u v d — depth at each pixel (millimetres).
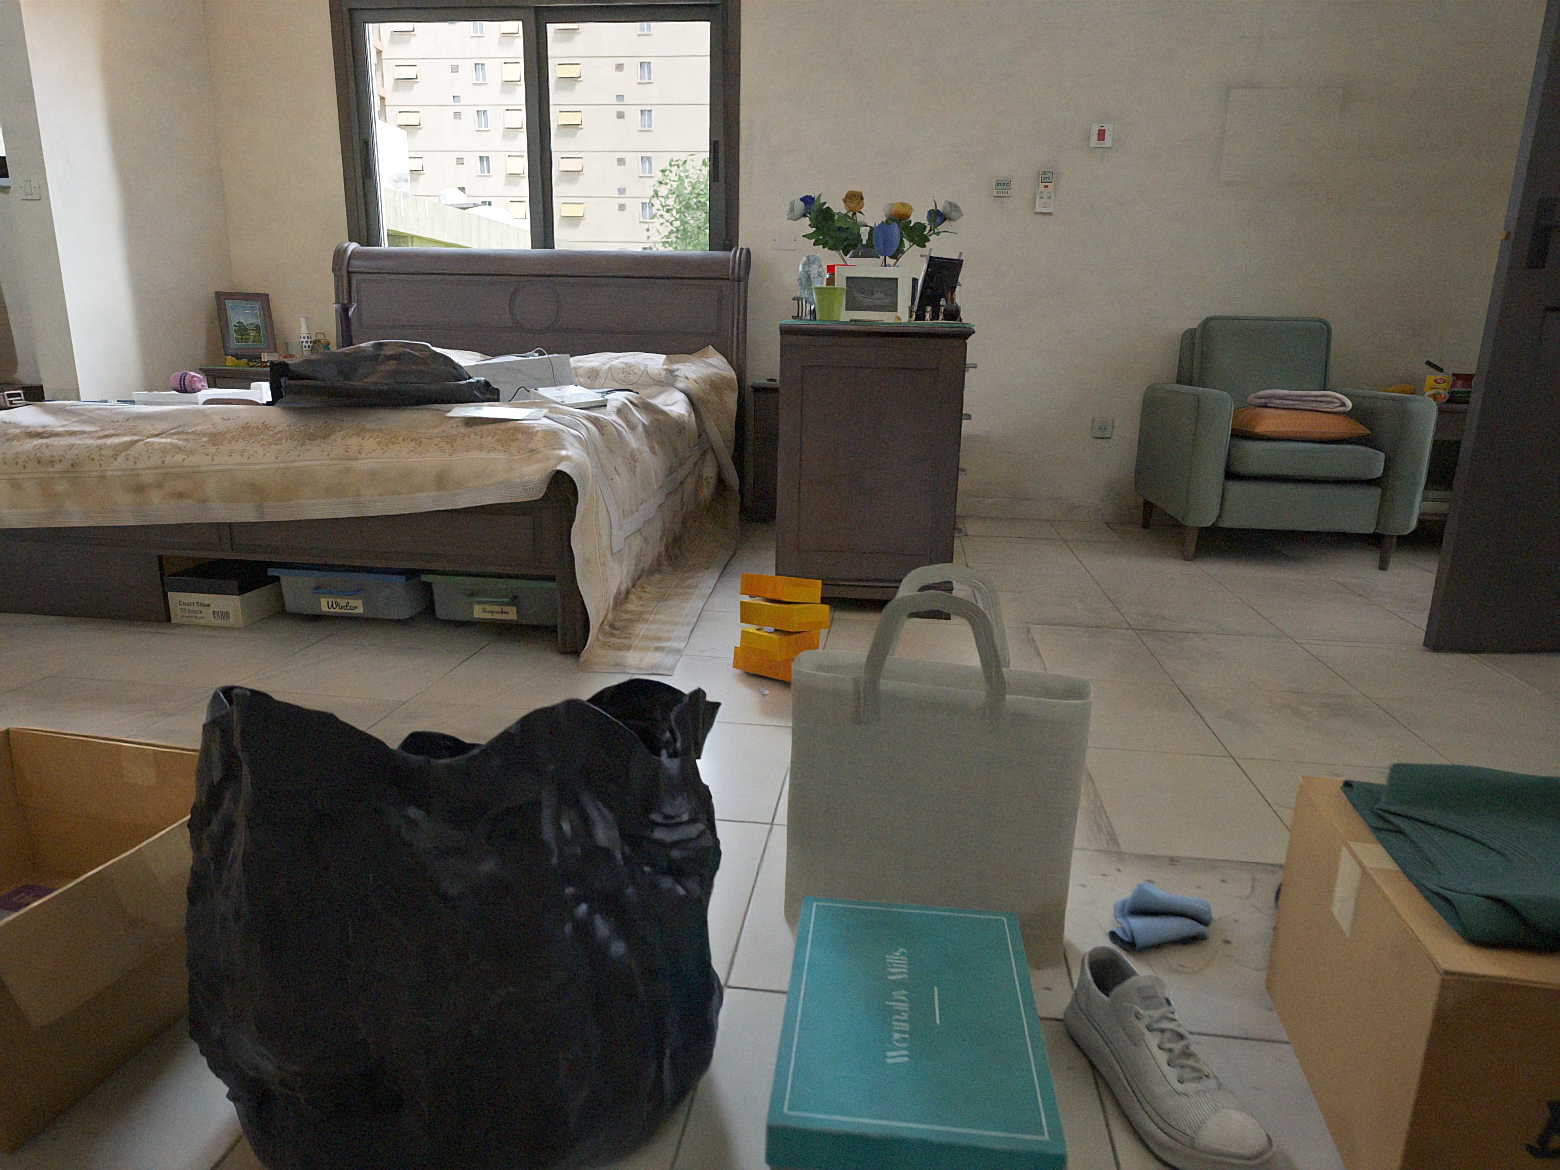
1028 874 1168
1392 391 3814
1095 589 3076
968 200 4041
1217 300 4017
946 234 4083
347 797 740
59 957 888
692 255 4100
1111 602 2922
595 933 831
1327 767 1791
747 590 2260
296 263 4451
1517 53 3683
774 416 3965
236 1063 840
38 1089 907
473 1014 812
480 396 2493
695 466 3512
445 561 2299
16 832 1303
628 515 2674
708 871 959
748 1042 1053
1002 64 3903
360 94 4252
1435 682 2272
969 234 4072
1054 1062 1034
